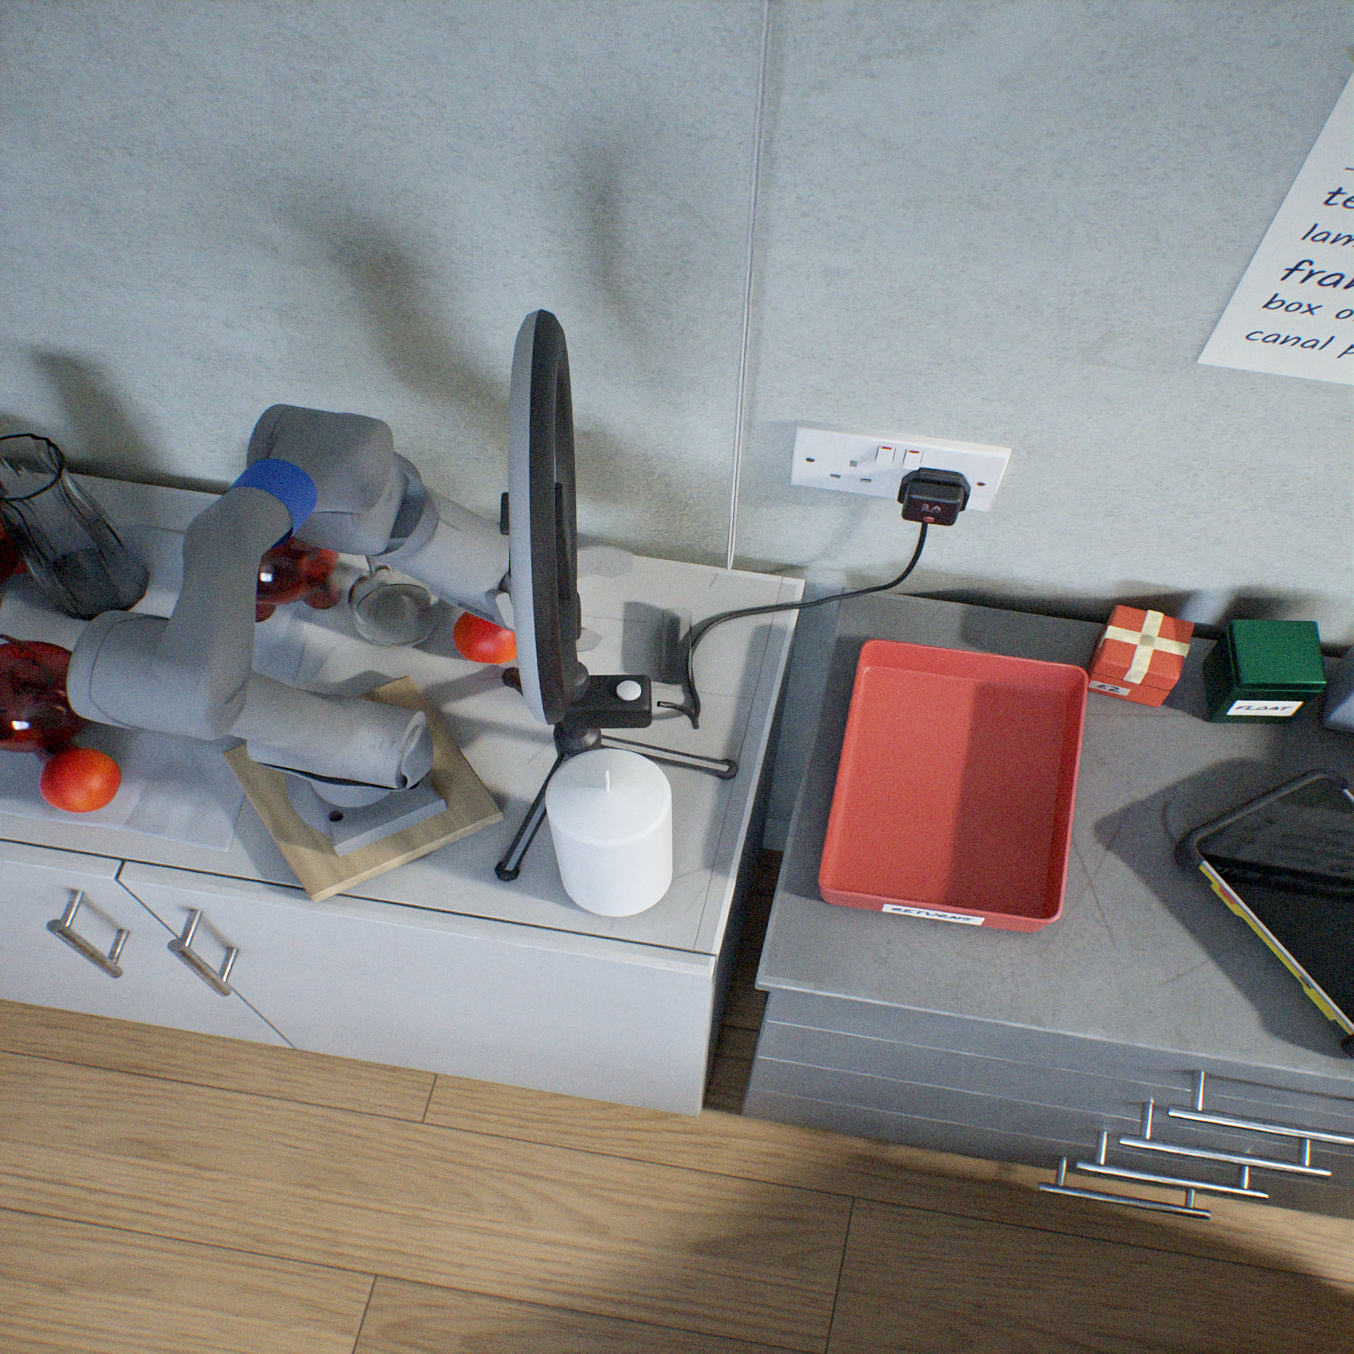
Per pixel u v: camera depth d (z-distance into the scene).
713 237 1.089
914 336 1.150
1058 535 1.362
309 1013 1.752
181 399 1.398
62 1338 1.916
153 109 1.065
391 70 0.997
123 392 1.403
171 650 0.890
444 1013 1.628
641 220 1.085
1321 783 1.346
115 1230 1.971
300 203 1.129
